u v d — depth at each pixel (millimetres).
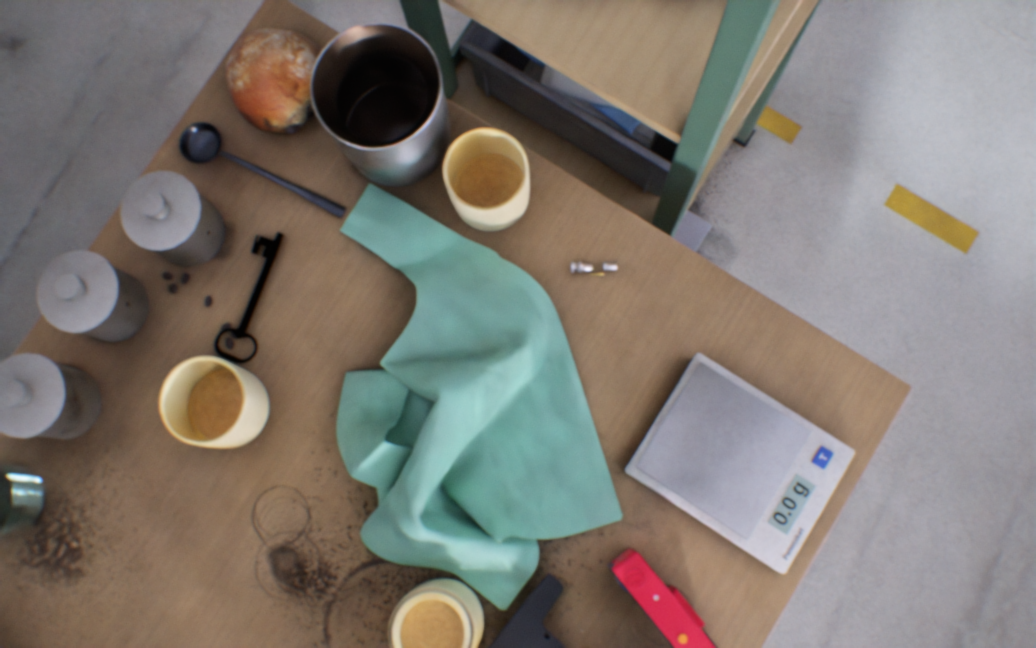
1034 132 1924
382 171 941
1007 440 1834
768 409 935
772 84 1660
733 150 1934
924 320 1873
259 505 958
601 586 937
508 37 1002
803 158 1928
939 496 1821
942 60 1951
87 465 968
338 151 1011
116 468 967
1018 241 1891
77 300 908
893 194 1911
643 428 959
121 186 1955
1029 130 1925
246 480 962
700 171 1033
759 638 926
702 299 978
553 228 993
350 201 1003
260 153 1013
